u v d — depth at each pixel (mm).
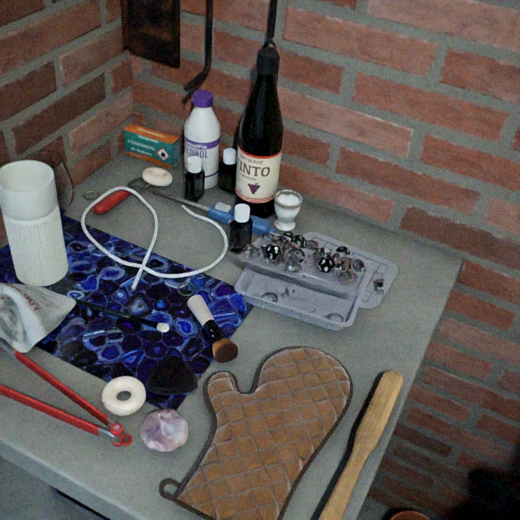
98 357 907
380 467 1604
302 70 1079
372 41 995
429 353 1311
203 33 1127
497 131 986
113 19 1142
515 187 1024
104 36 1136
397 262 1116
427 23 942
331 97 1084
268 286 1038
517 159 997
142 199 1178
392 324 1003
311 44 1044
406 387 913
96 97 1179
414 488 1591
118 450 803
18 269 989
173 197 1180
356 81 1046
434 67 975
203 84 1188
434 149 1051
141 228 1130
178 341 941
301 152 1174
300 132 1152
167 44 1141
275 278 1053
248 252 977
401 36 970
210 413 839
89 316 963
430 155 1060
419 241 1164
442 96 994
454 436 1417
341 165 1150
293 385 865
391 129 1065
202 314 954
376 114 1064
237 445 790
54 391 861
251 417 822
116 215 1151
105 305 983
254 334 965
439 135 1034
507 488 1436
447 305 1220
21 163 939
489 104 969
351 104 1074
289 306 1009
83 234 1103
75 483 770
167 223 1146
